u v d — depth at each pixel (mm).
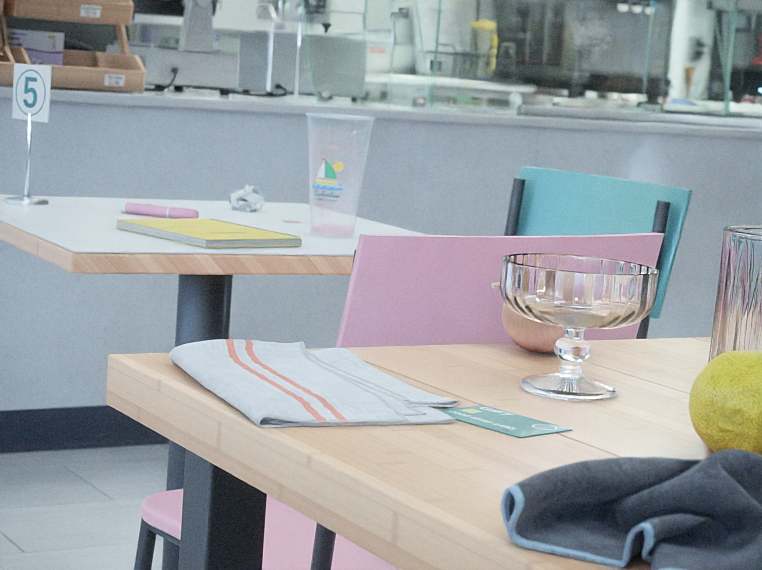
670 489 869
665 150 4883
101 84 4026
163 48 4482
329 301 4375
